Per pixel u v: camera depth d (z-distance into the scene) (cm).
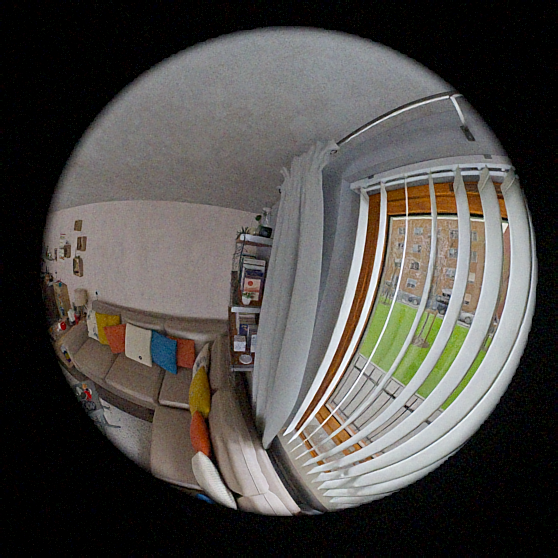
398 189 34.9
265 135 37.5
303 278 33.5
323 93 15.2
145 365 80.3
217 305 171.0
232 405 59.7
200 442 25.8
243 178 77.7
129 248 106.4
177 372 99.3
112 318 74.3
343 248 47.7
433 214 20.2
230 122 28.6
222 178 77.3
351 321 51.3
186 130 26.8
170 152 38.0
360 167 34.3
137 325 98.1
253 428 59.2
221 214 153.7
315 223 33.1
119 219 89.1
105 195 49.5
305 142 39.8
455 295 15.1
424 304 19.9
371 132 25.1
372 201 46.5
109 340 57.5
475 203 10.6
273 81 12.1
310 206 34.5
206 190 98.5
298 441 51.5
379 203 44.9
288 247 45.2
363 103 14.8
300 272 34.0
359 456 13.0
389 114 11.6
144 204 105.7
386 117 12.8
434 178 20.0
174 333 121.4
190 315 157.5
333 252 46.2
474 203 11.0
